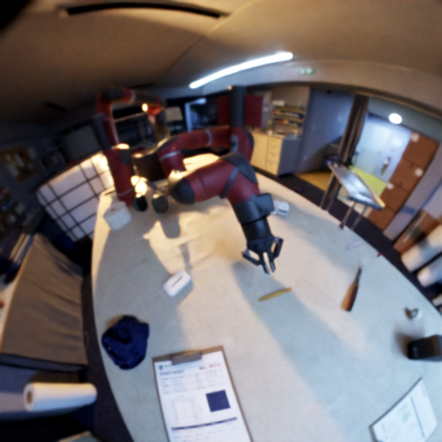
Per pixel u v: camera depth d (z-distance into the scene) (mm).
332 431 222
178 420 250
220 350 387
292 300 491
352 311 454
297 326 435
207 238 662
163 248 625
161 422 241
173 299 484
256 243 414
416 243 1492
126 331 353
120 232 697
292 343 402
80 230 1345
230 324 441
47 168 1474
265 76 1721
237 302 487
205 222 730
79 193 1111
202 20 427
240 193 333
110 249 620
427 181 1080
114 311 433
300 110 2056
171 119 2101
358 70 800
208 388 316
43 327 569
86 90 1018
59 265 1027
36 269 697
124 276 528
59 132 1675
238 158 303
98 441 408
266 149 2679
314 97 1825
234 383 332
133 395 276
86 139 2649
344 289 511
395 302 458
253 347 398
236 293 507
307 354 378
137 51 656
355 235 709
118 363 274
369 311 447
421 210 1321
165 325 426
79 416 506
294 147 2573
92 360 853
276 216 770
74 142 2410
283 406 287
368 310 450
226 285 525
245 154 715
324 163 3604
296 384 324
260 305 481
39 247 794
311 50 805
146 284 513
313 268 572
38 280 688
